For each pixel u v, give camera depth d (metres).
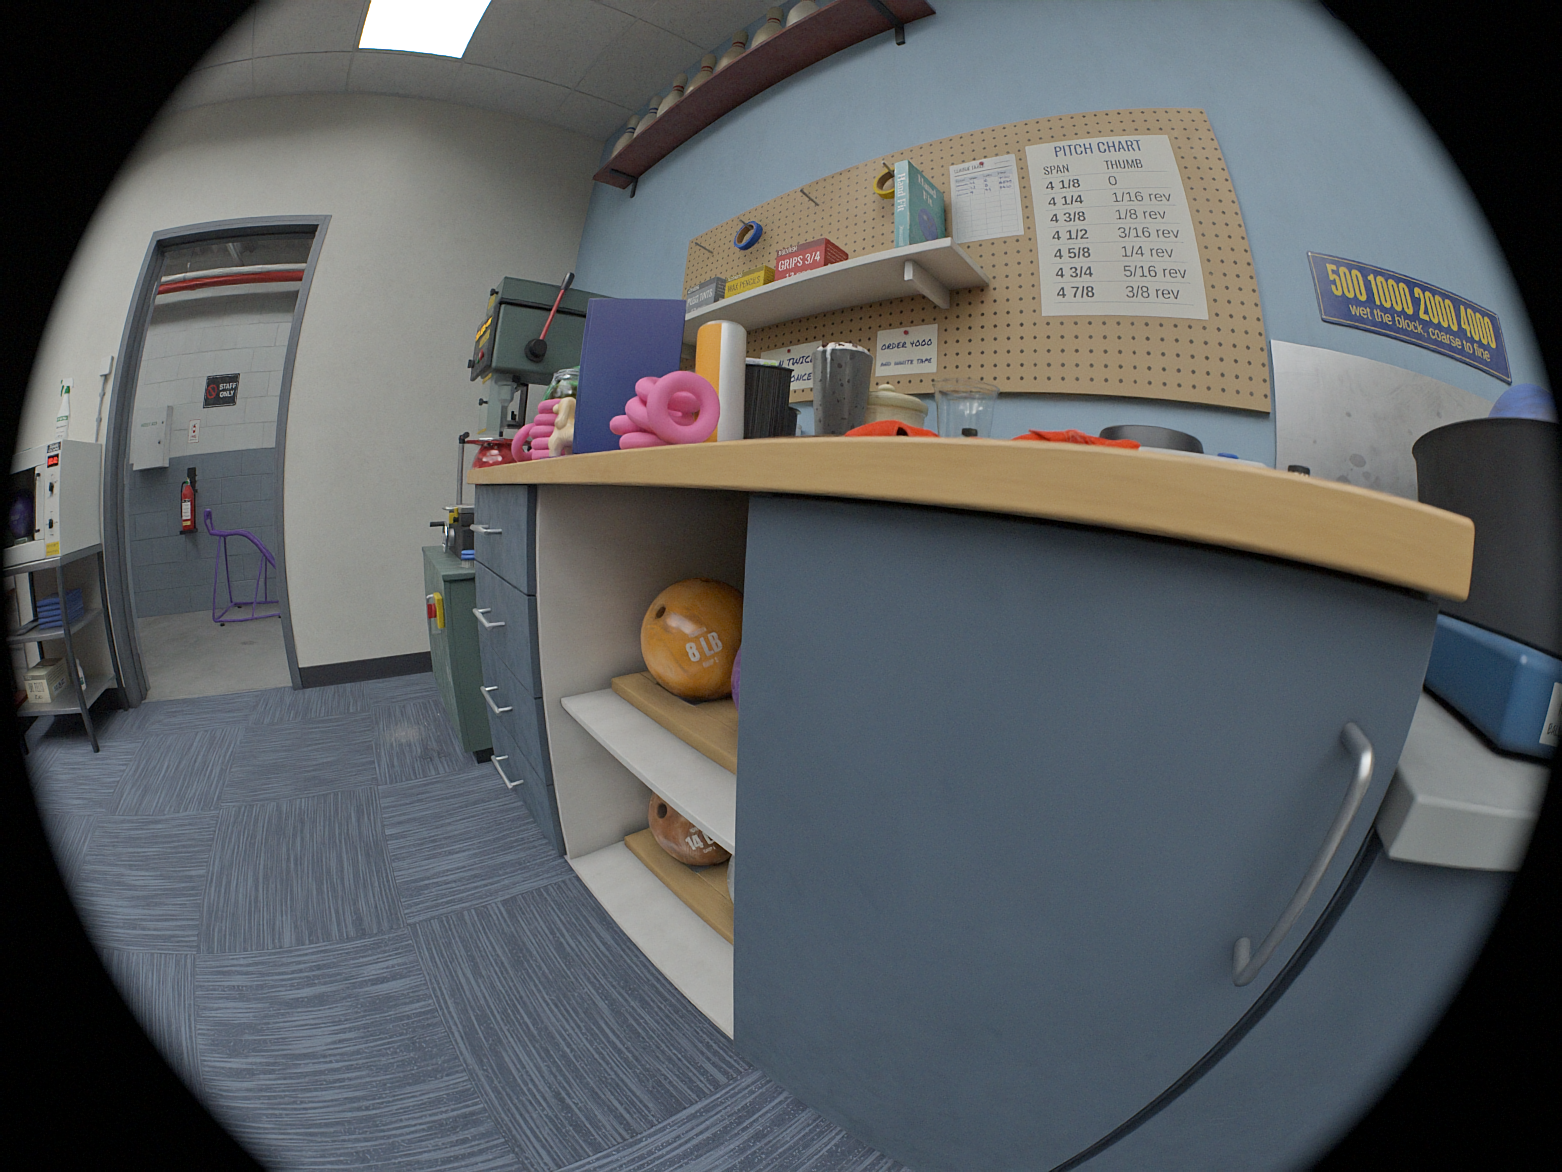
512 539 0.823
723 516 1.048
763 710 0.378
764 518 0.361
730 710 0.805
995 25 0.572
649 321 0.571
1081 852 0.213
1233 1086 0.095
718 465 0.358
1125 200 0.542
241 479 2.063
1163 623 0.186
